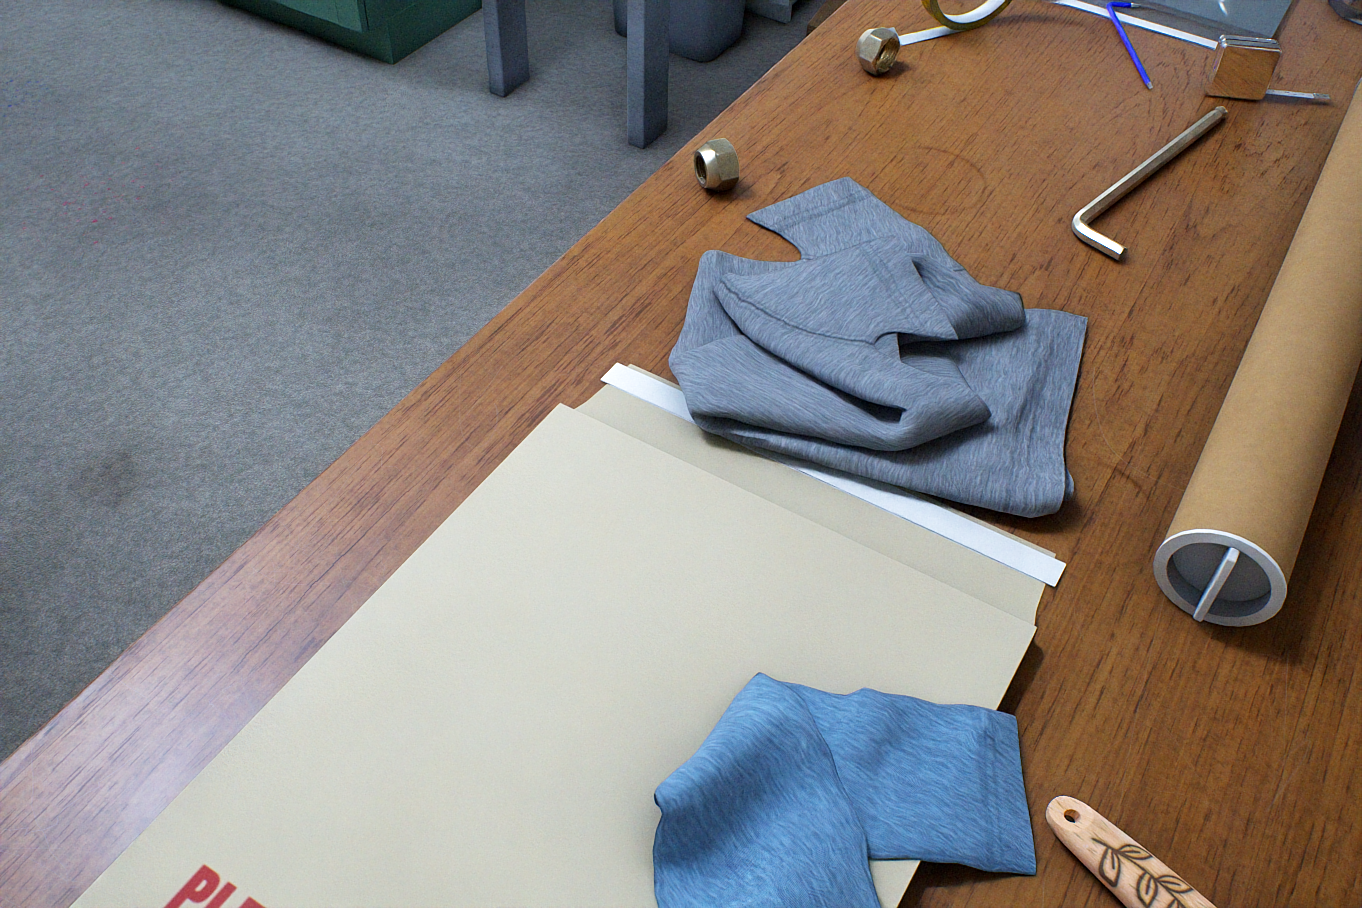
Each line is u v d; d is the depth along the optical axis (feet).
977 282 2.258
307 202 7.271
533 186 7.446
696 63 8.495
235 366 6.298
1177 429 2.023
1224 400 1.940
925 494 1.909
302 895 1.411
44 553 5.442
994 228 2.384
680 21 8.337
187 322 6.517
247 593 1.741
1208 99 2.742
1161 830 1.536
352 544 1.807
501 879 1.431
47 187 7.303
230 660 1.664
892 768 1.532
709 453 1.950
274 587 1.749
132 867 1.426
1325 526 1.888
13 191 7.267
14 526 5.541
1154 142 2.613
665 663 1.640
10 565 5.391
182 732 1.587
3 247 6.904
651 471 1.873
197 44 8.484
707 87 8.284
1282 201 2.480
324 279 6.791
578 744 1.554
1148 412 2.048
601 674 1.626
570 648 1.652
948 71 2.786
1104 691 1.673
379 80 8.224
